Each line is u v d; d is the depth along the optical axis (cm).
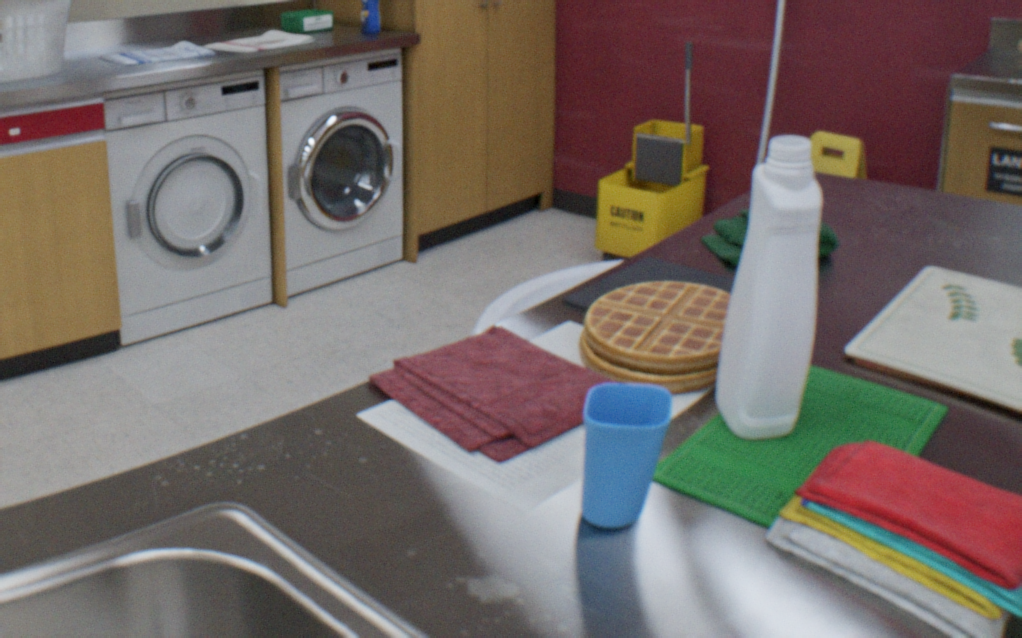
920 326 76.3
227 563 58.3
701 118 340.4
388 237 351.4
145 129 288.4
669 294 88.0
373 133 337.6
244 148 310.1
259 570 57.0
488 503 62.9
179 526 62.4
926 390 66.4
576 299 98.9
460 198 369.6
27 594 54.0
